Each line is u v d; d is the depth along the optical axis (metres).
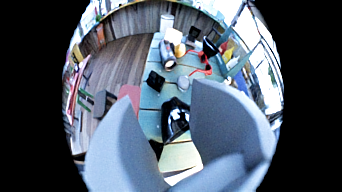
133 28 1.311
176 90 0.285
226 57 0.357
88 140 0.414
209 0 1.651
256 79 1.846
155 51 0.338
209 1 1.688
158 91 0.264
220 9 1.399
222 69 0.387
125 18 0.946
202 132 0.061
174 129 0.150
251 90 2.427
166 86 0.282
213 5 1.601
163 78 0.274
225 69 0.358
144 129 0.216
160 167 0.183
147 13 1.059
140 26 1.331
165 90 0.276
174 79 0.300
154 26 1.431
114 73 1.005
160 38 0.390
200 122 0.061
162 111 0.203
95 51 1.072
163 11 1.087
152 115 0.237
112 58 1.103
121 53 1.189
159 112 0.245
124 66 1.094
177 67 0.326
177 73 0.314
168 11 1.098
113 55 1.135
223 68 0.376
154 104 0.250
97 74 0.891
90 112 0.620
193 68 0.347
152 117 0.235
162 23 1.076
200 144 0.067
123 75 1.038
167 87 0.282
